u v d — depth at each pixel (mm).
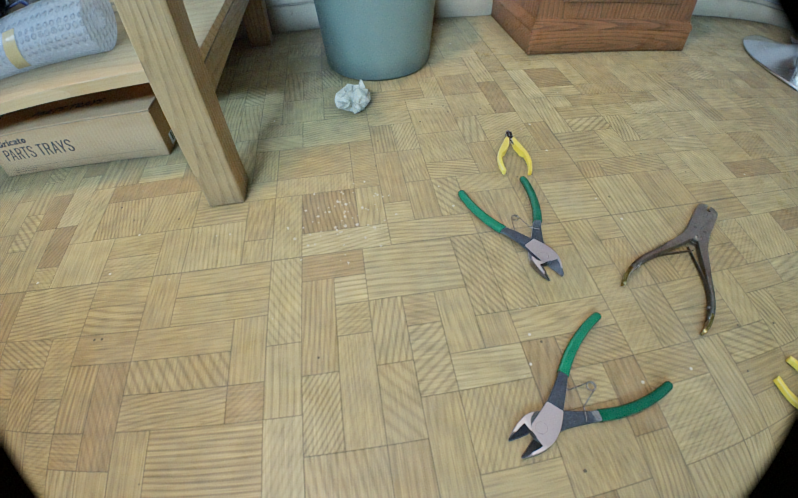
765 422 321
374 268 468
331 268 470
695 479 299
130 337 412
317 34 943
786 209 512
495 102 708
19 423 340
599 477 311
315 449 337
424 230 506
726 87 754
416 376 380
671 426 333
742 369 362
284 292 449
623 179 562
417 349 398
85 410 356
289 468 326
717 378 359
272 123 683
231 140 519
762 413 328
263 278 463
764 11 1047
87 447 332
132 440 339
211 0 601
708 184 551
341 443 340
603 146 615
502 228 491
